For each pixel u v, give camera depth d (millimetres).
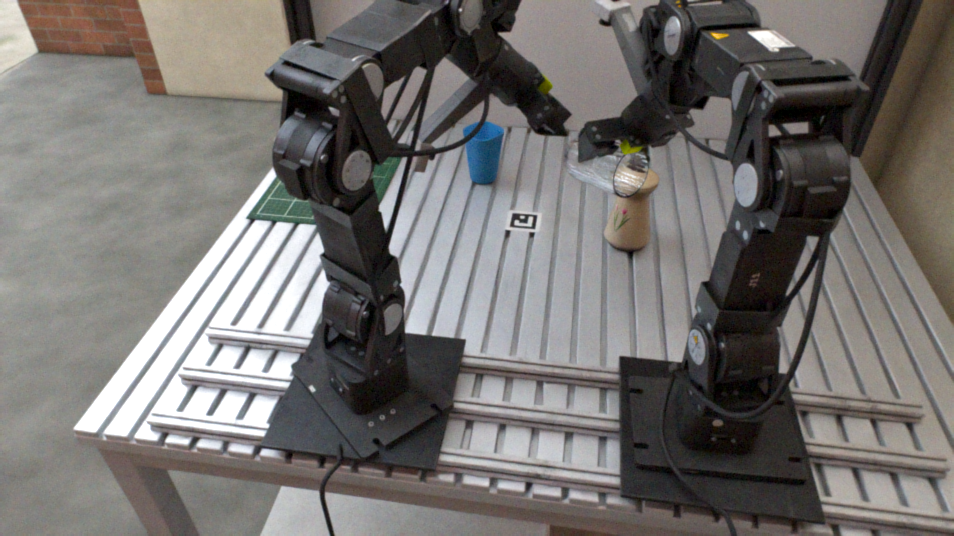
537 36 1292
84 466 1815
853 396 814
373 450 747
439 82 1385
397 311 739
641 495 708
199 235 2638
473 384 867
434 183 1249
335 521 1417
